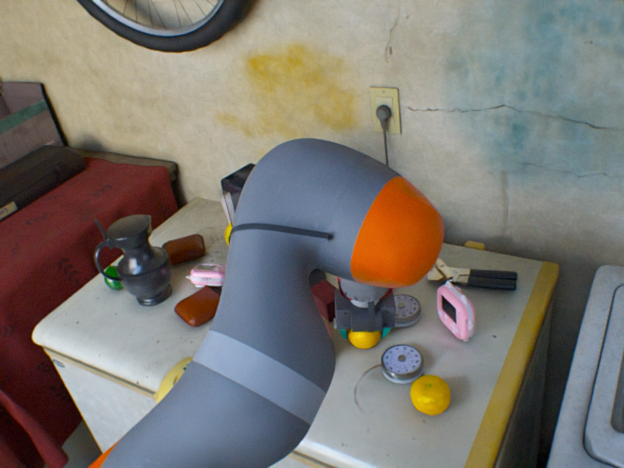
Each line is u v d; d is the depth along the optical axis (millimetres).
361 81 1458
